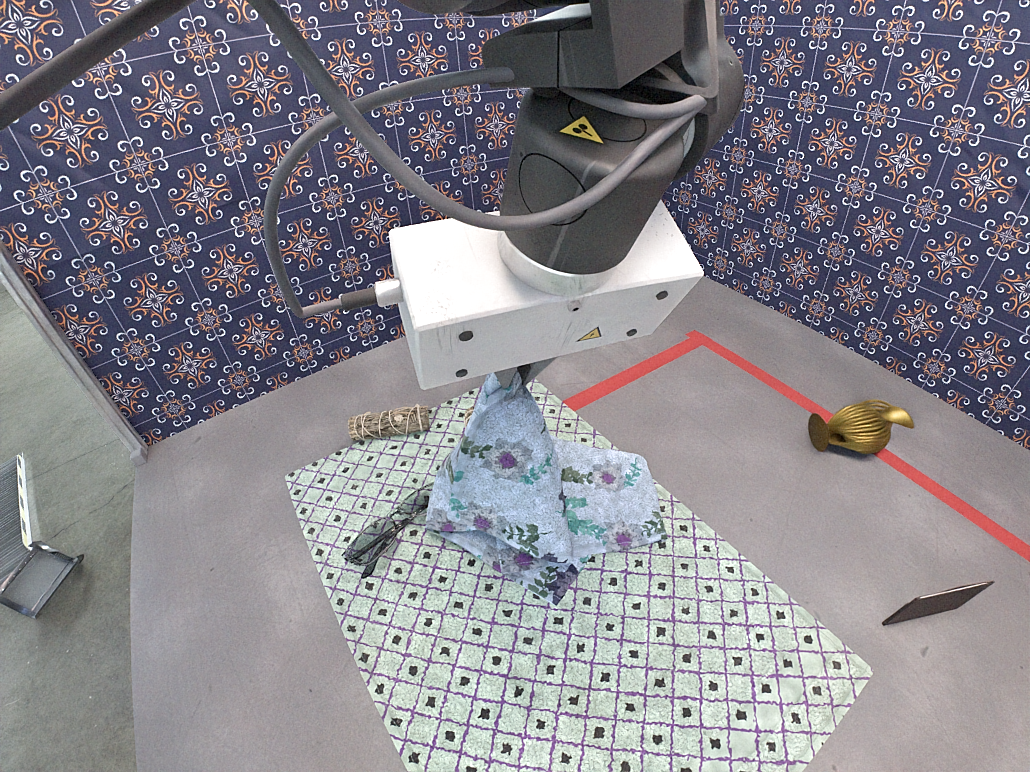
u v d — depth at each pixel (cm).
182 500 50.1
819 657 32.5
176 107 40.0
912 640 32.3
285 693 33.1
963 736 25.6
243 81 42.5
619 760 28.5
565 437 55.4
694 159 15.4
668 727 30.0
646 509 44.9
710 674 32.8
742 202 73.9
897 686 29.7
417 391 64.5
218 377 60.1
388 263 67.2
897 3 40.0
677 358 67.4
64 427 187.5
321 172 53.9
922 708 27.9
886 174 51.4
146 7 5.5
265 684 33.6
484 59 11.2
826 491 46.4
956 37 36.9
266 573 42.4
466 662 35.3
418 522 46.8
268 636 37.1
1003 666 28.8
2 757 78.6
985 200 42.3
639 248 20.0
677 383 62.9
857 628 34.1
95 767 80.4
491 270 18.2
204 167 45.2
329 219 58.2
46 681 95.2
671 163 12.4
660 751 28.7
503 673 34.4
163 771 27.4
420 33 50.1
